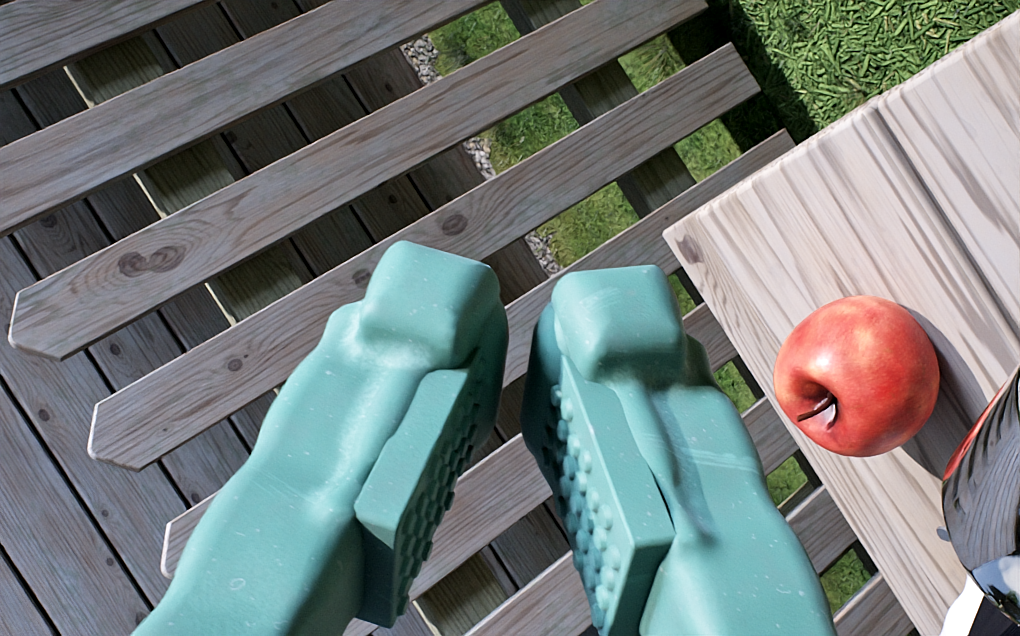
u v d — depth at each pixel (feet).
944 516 1.144
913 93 1.622
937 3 4.289
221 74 3.962
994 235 1.638
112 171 3.738
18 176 3.620
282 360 3.808
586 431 0.484
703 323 4.491
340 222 6.737
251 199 3.898
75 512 5.809
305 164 4.003
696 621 0.435
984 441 1.081
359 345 0.499
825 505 4.511
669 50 5.438
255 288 3.895
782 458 4.485
